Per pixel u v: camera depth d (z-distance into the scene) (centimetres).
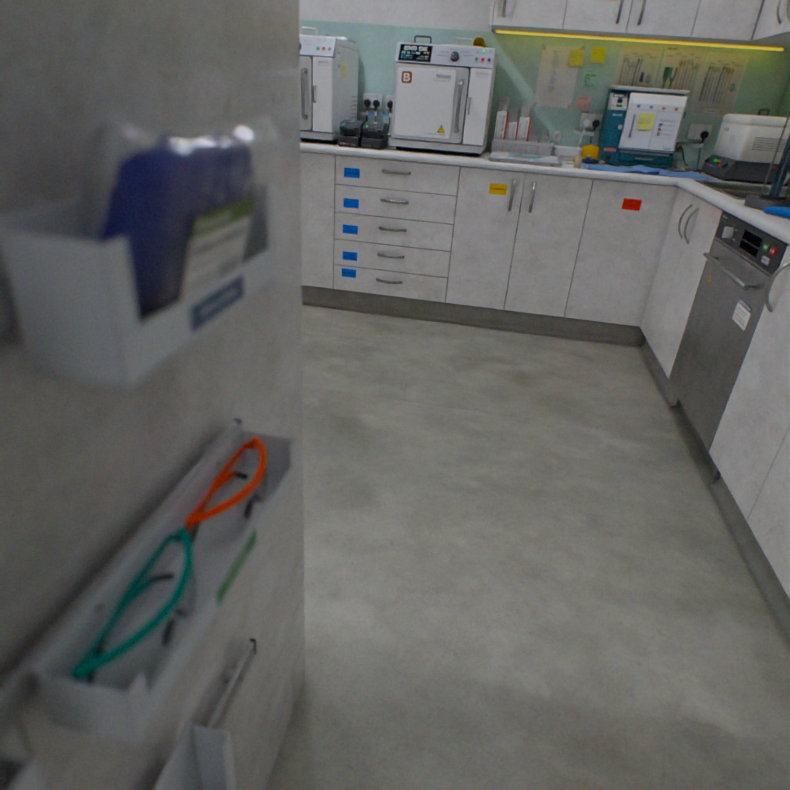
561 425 237.1
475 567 162.0
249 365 70.7
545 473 205.5
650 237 292.0
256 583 85.3
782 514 150.0
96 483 44.3
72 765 46.5
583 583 159.4
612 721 124.1
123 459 47.4
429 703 124.8
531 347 310.3
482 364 286.0
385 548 166.2
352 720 120.3
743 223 199.8
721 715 127.1
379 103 343.8
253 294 48.2
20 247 29.8
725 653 141.9
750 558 172.7
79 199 38.1
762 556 168.8
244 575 79.7
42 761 42.7
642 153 311.3
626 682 132.8
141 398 48.7
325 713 121.2
